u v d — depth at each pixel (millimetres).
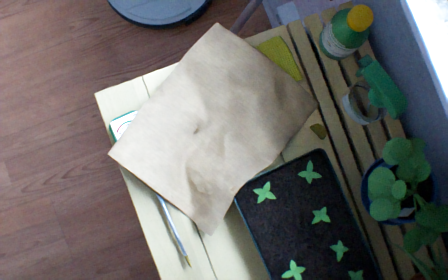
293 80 1012
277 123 1004
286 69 1021
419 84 937
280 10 1524
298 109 1011
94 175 1800
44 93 1830
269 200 962
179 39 1851
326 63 1032
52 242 1775
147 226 997
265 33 1038
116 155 966
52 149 1809
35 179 1798
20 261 1767
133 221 1784
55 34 1852
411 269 989
